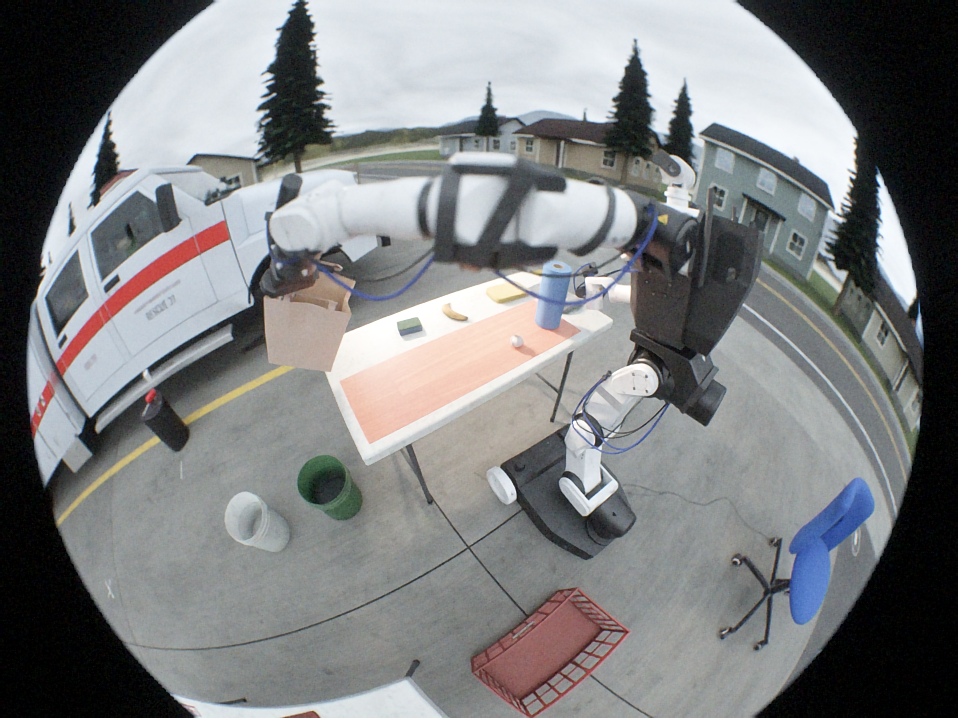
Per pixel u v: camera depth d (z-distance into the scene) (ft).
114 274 2.217
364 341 3.520
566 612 2.944
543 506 3.799
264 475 4.318
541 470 4.180
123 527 1.871
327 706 0.657
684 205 1.377
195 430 4.730
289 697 1.241
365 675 2.043
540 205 0.790
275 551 3.247
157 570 1.815
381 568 3.451
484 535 3.960
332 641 2.384
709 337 1.389
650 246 1.106
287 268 1.215
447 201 0.772
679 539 3.561
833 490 2.733
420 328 3.651
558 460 4.319
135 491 2.838
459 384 3.021
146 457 3.685
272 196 5.354
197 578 2.287
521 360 3.315
